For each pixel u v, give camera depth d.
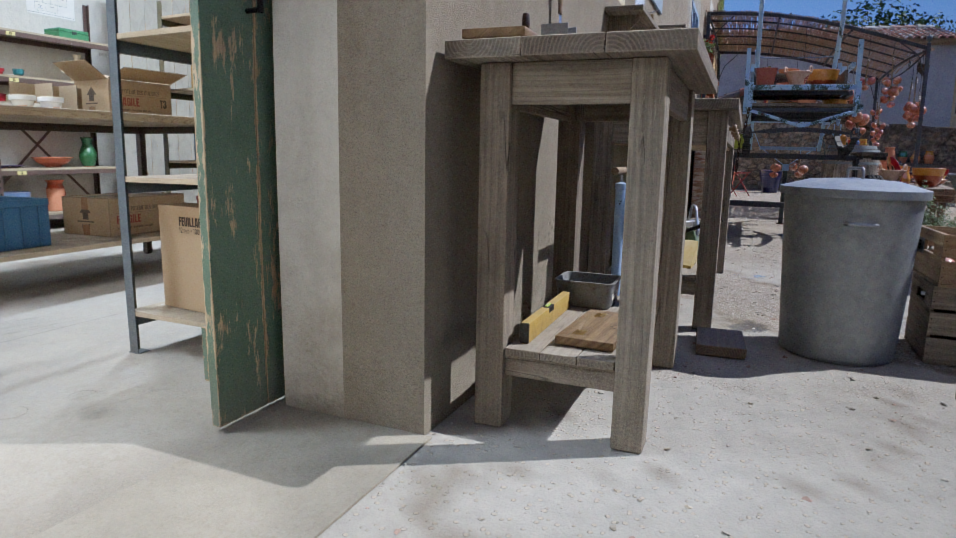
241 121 1.404
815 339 2.030
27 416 1.480
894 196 1.840
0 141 4.827
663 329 1.935
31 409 1.521
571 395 1.717
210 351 1.398
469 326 1.639
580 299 1.857
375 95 1.359
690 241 2.700
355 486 1.212
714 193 2.301
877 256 1.900
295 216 1.493
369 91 1.363
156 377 1.769
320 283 1.495
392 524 1.097
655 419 1.567
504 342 1.467
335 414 1.540
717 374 1.909
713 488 1.235
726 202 3.551
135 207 3.287
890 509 1.157
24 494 1.140
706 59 1.367
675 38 1.157
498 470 1.297
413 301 1.402
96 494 1.152
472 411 1.598
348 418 1.526
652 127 1.255
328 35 1.381
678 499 1.194
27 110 2.524
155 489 1.176
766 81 5.275
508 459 1.346
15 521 1.053
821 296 1.995
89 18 5.407
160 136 5.861
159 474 1.232
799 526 1.104
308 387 1.560
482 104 1.388
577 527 1.098
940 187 5.712
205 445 1.366
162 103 3.597
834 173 8.284
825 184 1.960
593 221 2.494
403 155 1.355
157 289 2.895
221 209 1.373
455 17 1.409
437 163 1.391
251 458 1.311
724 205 3.557
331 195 1.444
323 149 1.433
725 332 2.234
